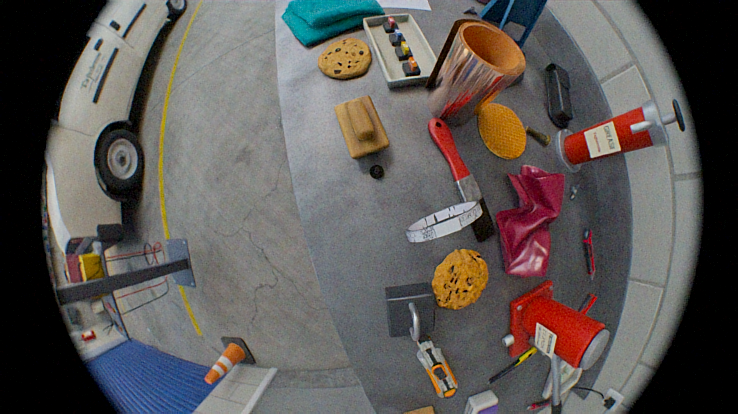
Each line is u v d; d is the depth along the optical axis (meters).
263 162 1.191
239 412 0.599
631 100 0.124
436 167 0.284
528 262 0.249
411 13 0.295
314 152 0.284
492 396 0.240
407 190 0.283
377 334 0.275
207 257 1.167
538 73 0.292
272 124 1.200
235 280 1.163
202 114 1.206
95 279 0.279
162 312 1.141
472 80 0.171
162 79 1.231
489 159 0.284
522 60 0.143
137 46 0.678
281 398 0.806
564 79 0.245
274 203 1.182
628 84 0.115
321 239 0.280
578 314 0.159
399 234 0.280
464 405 0.267
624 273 0.190
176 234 1.172
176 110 1.211
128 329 1.106
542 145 0.286
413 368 0.272
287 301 1.160
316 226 0.281
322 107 0.287
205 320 1.147
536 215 0.245
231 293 1.159
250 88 1.211
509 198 0.282
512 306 0.265
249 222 1.177
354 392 0.865
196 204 1.181
